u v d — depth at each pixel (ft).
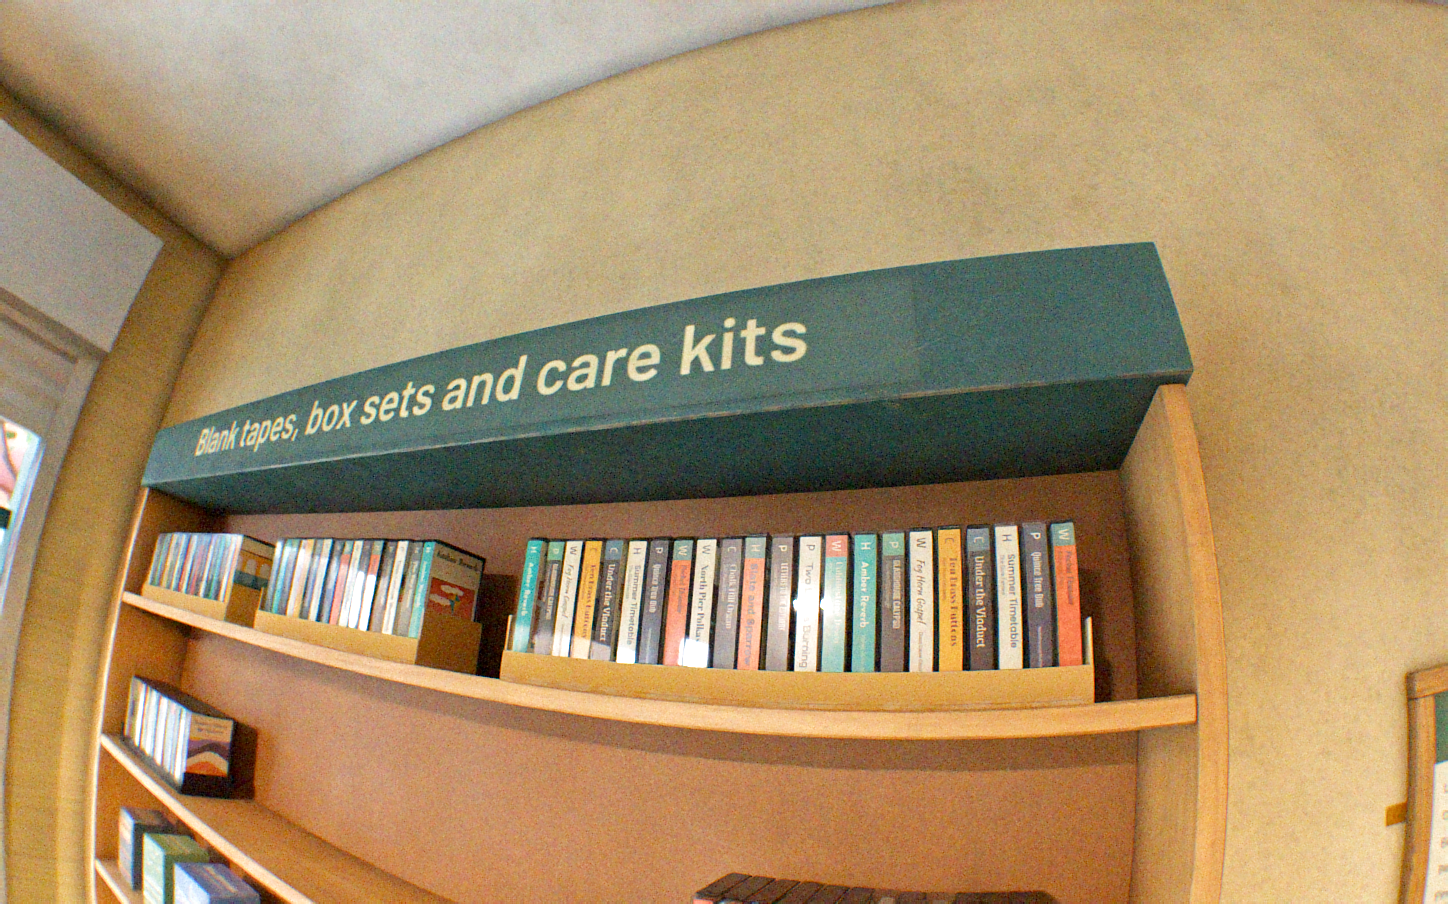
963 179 2.049
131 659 2.391
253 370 3.547
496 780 1.782
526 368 1.661
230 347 3.895
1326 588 1.153
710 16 2.809
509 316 2.627
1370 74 1.506
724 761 1.575
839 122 2.378
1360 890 0.799
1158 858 0.924
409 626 1.680
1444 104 1.303
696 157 2.597
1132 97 1.917
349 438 1.873
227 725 2.109
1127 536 1.404
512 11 2.773
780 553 1.361
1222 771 0.782
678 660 1.348
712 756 1.591
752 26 2.850
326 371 3.100
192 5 2.361
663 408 1.442
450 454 1.734
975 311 1.249
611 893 1.518
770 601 1.327
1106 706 0.919
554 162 3.002
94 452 3.508
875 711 1.073
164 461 2.556
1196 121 1.776
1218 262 1.581
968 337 1.233
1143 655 1.229
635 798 1.614
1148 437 1.180
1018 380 1.159
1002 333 1.208
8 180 2.330
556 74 3.179
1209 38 1.880
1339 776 0.961
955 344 1.238
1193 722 0.845
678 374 1.461
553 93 3.308
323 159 3.709
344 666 1.580
